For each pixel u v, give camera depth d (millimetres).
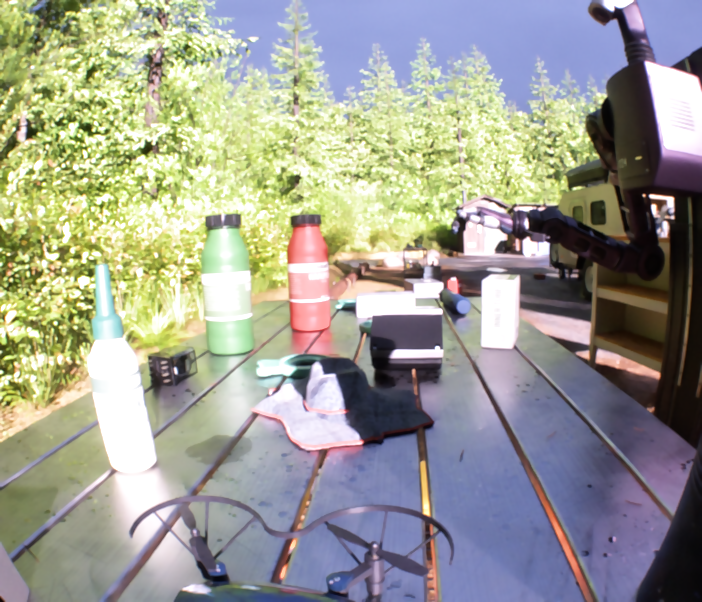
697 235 600
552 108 34707
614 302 2463
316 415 363
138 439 260
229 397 427
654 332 2154
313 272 727
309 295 730
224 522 215
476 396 408
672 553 92
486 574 163
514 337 580
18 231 1410
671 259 708
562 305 5012
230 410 392
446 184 26431
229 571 171
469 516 216
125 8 7742
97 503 212
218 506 231
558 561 160
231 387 458
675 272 694
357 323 797
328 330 745
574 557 163
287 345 647
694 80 467
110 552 167
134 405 259
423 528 211
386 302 854
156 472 265
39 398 1479
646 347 2031
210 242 580
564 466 254
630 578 129
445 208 26698
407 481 263
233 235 589
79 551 159
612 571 139
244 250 598
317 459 301
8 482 205
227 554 185
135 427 259
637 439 266
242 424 360
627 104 556
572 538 176
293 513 229
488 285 571
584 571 148
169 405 397
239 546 193
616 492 207
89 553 161
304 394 385
